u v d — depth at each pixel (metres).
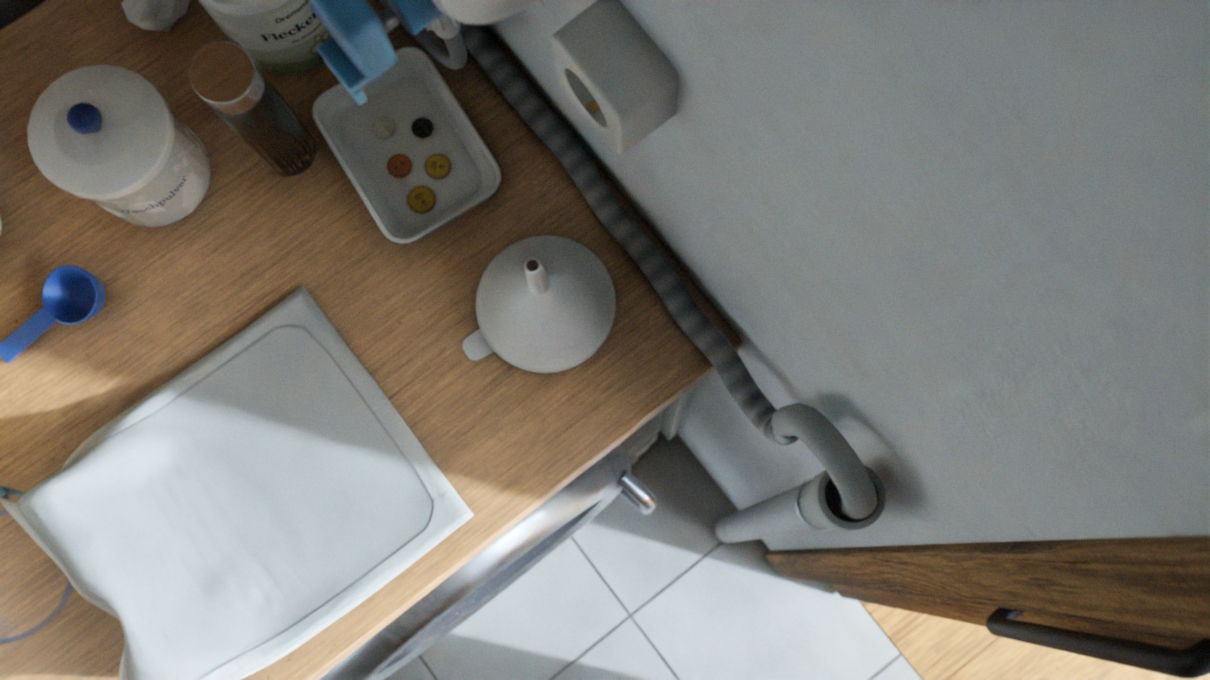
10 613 0.876
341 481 0.883
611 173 0.917
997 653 1.721
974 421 0.564
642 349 0.899
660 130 0.706
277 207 0.930
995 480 0.598
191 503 0.876
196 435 0.891
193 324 0.914
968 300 0.472
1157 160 0.308
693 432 1.605
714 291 0.876
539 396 0.895
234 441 0.892
